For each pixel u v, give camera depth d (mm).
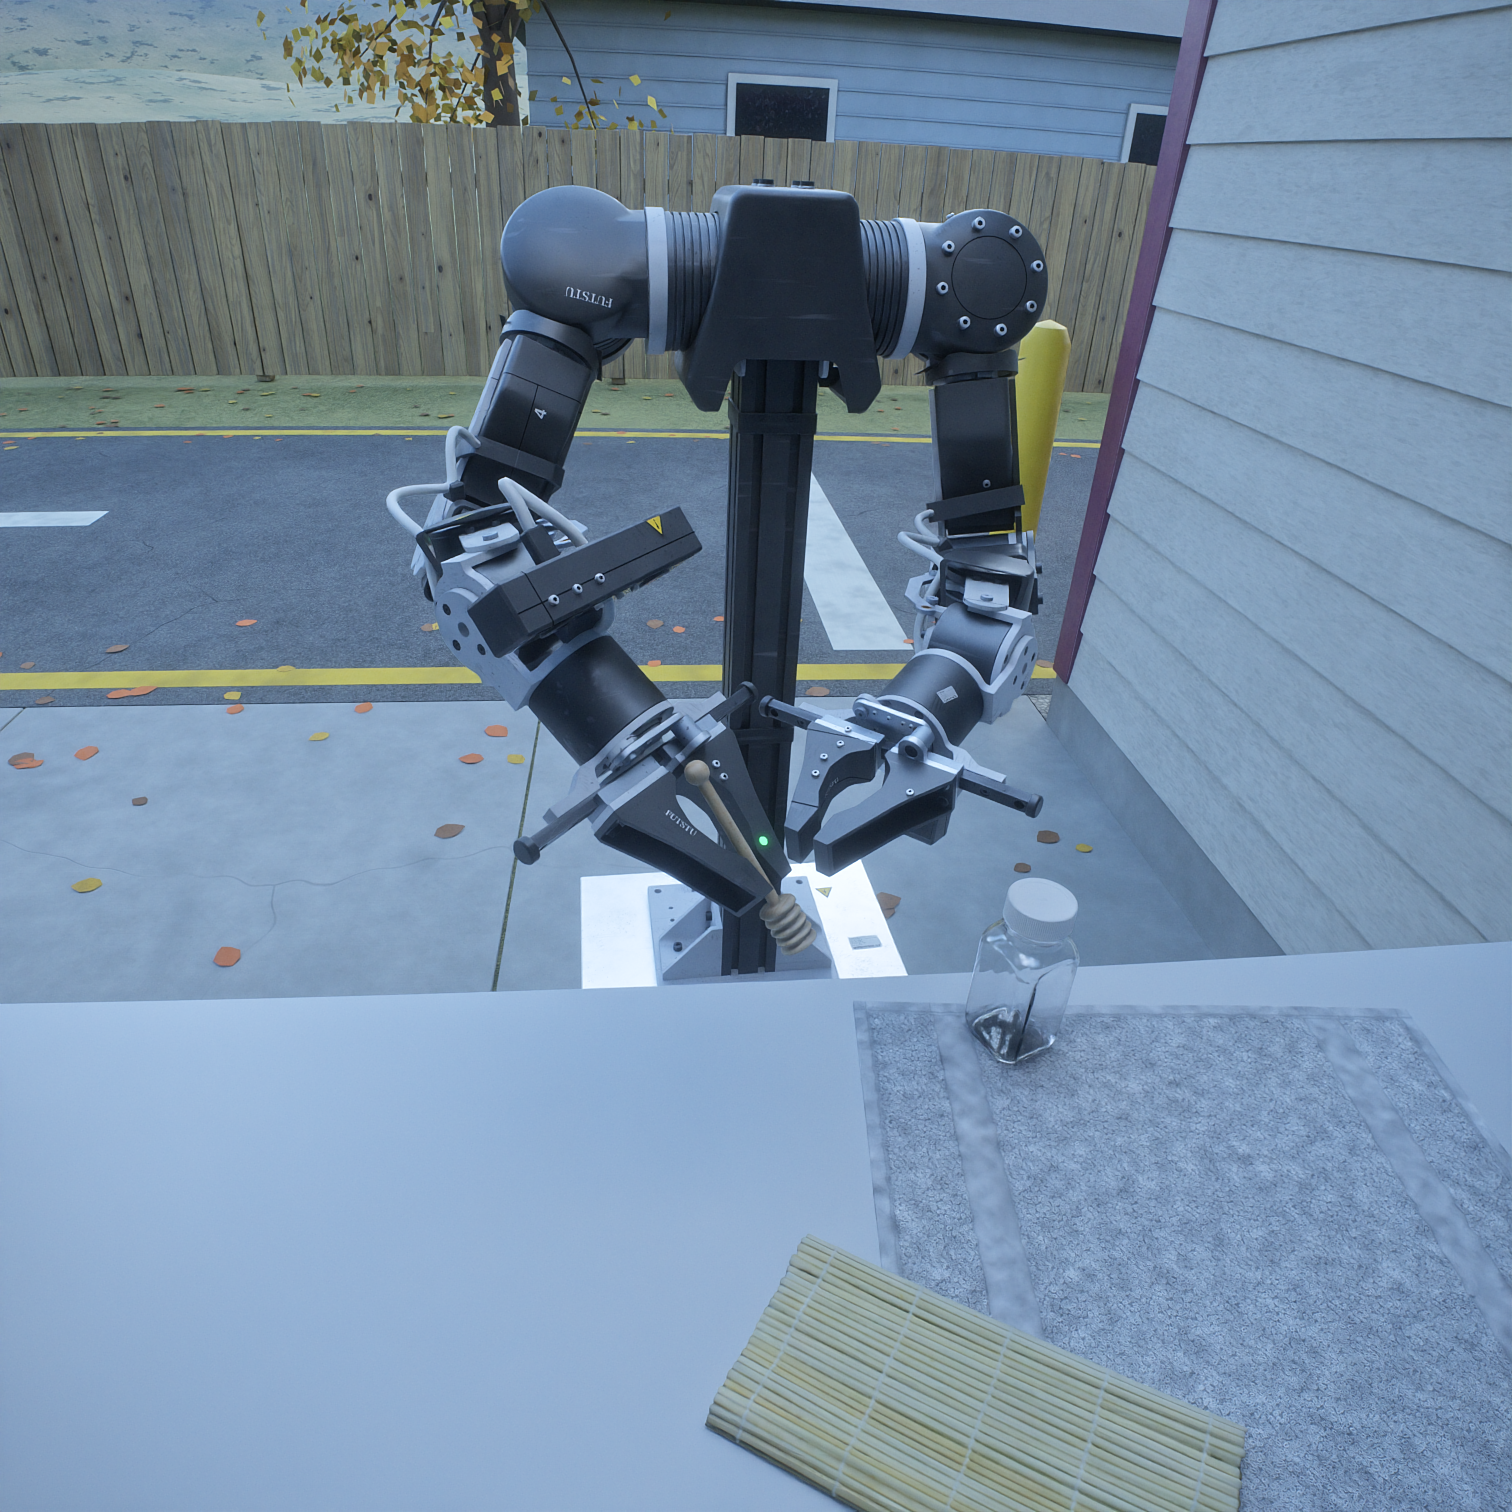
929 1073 664
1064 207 6123
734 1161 603
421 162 5637
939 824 606
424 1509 431
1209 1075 670
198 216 5645
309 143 5519
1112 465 2174
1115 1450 454
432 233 5843
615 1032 690
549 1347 499
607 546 446
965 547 789
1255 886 1698
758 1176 594
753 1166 600
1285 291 1574
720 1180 591
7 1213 542
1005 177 6000
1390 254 1331
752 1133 621
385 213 5756
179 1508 423
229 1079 636
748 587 841
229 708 2487
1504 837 1185
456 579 471
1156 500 2015
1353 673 1444
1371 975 769
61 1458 436
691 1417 473
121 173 5479
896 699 549
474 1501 435
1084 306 6457
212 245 5735
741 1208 575
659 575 473
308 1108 620
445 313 6086
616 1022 698
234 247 5755
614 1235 556
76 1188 559
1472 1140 626
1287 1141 623
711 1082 655
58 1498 421
